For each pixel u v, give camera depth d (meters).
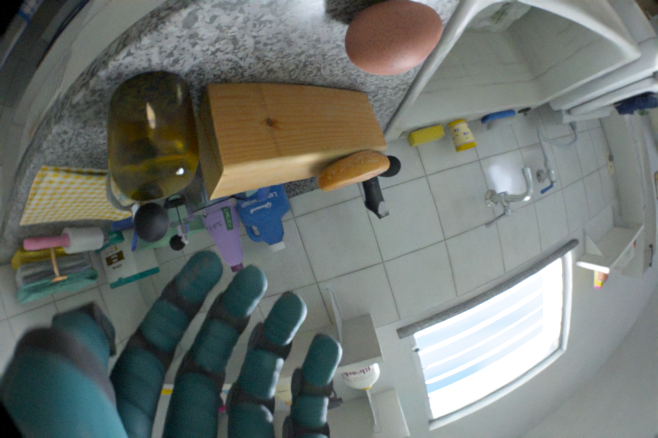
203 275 0.071
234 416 0.056
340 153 0.244
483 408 0.717
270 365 0.075
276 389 0.568
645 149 0.505
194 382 0.057
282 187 0.553
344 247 0.674
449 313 0.659
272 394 0.072
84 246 0.289
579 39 0.266
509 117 0.579
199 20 0.095
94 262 0.493
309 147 0.218
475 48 0.544
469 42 0.543
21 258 0.147
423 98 0.553
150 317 0.058
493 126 0.583
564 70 0.385
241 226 0.670
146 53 0.096
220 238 0.545
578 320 0.705
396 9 0.112
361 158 0.245
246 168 0.180
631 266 0.608
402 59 0.134
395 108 0.391
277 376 0.076
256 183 0.240
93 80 0.082
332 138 0.238
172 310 0.064
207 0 0.083
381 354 0.457
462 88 0.552
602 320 0.711
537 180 0.668
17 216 0.101
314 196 0.668
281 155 0.198
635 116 0.506
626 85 0.219
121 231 0.455
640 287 0.712
